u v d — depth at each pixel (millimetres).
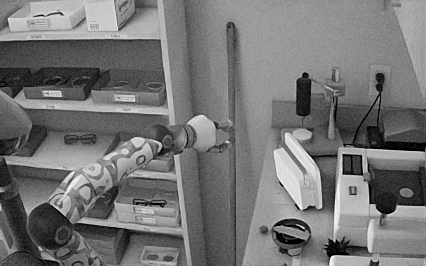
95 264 1124
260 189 1615
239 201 2147
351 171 1447
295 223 1405
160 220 1982
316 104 1690
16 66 2003
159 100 1700
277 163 1595
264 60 1799
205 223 2247
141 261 2167
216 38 1790
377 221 1067
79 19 1683
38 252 1180
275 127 1905
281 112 1867
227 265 2362
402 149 1655
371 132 1736
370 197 1375
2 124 915
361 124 1798
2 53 1983
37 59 1966
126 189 2107
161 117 1996
